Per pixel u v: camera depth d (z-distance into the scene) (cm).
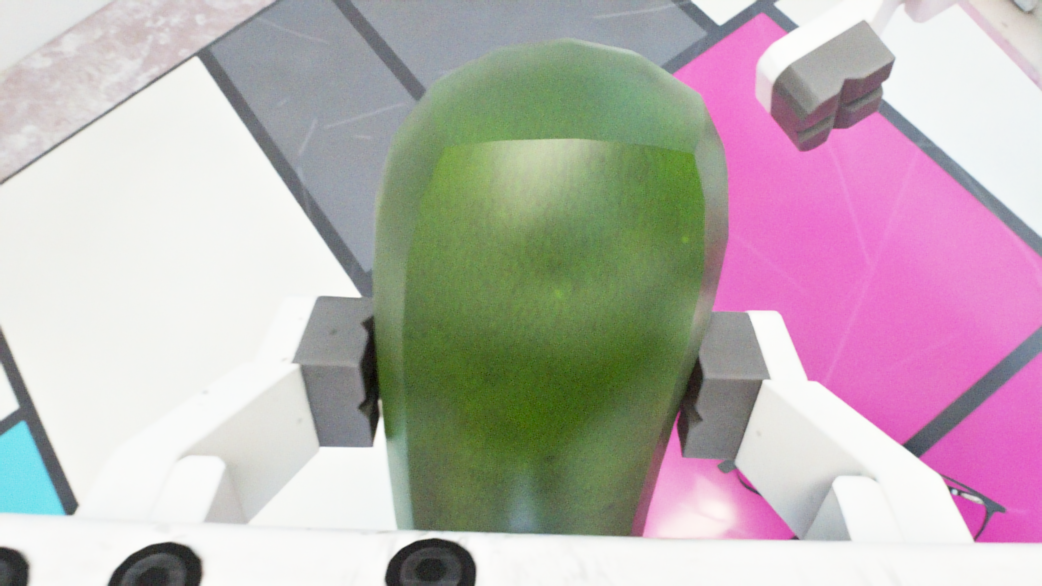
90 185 48.8
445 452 8.9
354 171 46.8
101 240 47.1
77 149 50.0
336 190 46.4
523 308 7.2
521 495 9.1
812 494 9.4
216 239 46.2
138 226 47.2
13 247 47.8
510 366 7.7
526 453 8.5
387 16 50.9
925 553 6.7
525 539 6.7
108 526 6.5
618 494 9.6
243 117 49.3
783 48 12.1
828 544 6.8
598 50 7.6
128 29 53.5
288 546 6.4
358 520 39.1
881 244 41.2
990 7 13.4
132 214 47.6
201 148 48.8
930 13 13.3
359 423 10.3
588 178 6.7
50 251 47.3
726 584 6.3
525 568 6.3
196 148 48.8
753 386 9.7
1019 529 35.4
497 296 7.2
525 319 7.3
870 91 12.5
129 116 50.4
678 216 7.1
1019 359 38.2
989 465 36.6
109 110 50.8
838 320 40.0
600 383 7.9
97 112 51.1
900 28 46.1
